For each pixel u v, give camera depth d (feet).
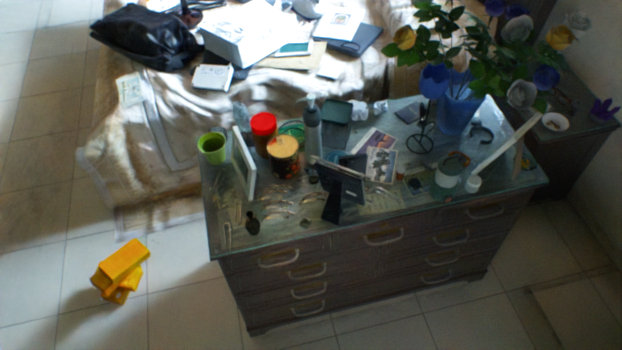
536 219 7.447
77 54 10.508
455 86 7.790
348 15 8.078
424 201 4.681
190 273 7.039
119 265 6.378
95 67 10.198
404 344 6.287
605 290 6.673
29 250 7.371
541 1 6.492
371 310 6.597
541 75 3.912
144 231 7.522
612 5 6.036
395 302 6.660
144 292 6.869
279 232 4.507
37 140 8.870
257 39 7.230
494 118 5.372
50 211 7.831
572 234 7.257
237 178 4.937
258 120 4.731
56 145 8.775
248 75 7.320
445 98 5.376
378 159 5.001
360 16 8.024
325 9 8.461
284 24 7.576
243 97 6.949
